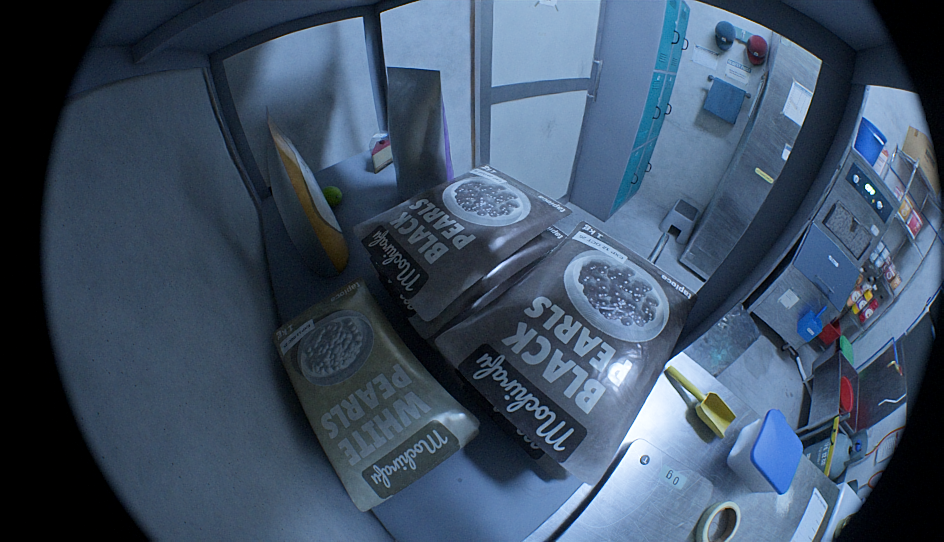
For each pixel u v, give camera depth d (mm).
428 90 348
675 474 255
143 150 89
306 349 232
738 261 214
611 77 1386
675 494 230
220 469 65
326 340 242
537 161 1555
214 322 164
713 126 1515
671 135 1848
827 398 521
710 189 1780
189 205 183
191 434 62
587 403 179
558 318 230
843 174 541
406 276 279
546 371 200
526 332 223
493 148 1239
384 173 629
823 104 78
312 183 311
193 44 145
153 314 78
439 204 343
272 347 276
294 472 139
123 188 61
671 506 216
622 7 1045
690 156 1801
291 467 141
